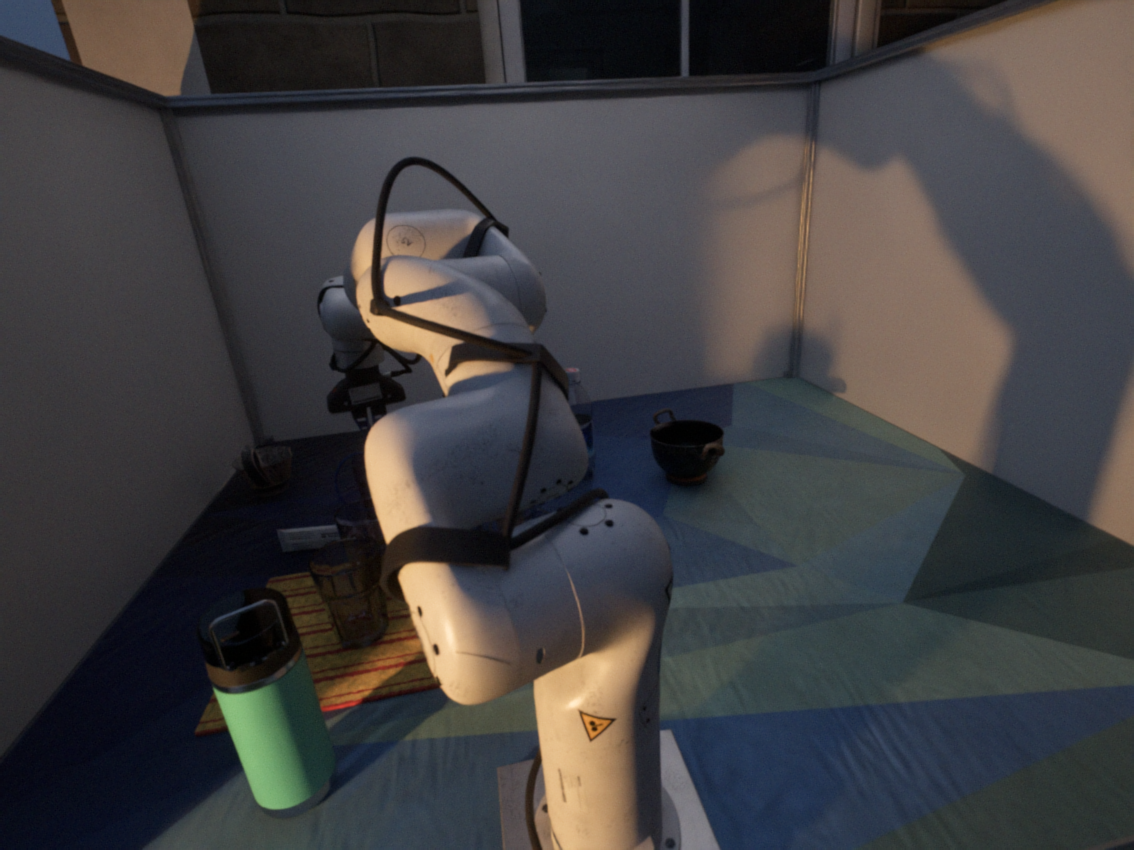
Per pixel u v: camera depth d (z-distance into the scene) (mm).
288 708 523
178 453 1098
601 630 368
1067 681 647
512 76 1453
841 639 728
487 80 1432
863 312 1389
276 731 520
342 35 1312
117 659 778
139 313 1030
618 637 384
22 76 819
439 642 335
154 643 803
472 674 331
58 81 895
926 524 952
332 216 1344
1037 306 963
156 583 937
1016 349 1010
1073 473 940
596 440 1364
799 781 559
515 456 398
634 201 1463
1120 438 863
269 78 1311
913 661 688
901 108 1192
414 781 585
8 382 723
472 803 560
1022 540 895
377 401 983
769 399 1546
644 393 1648
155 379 1053
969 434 1132
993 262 1032
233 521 1112
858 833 512
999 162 995
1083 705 617
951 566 847
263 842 538
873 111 1270
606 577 367
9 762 638
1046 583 800
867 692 651
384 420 394
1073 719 603
